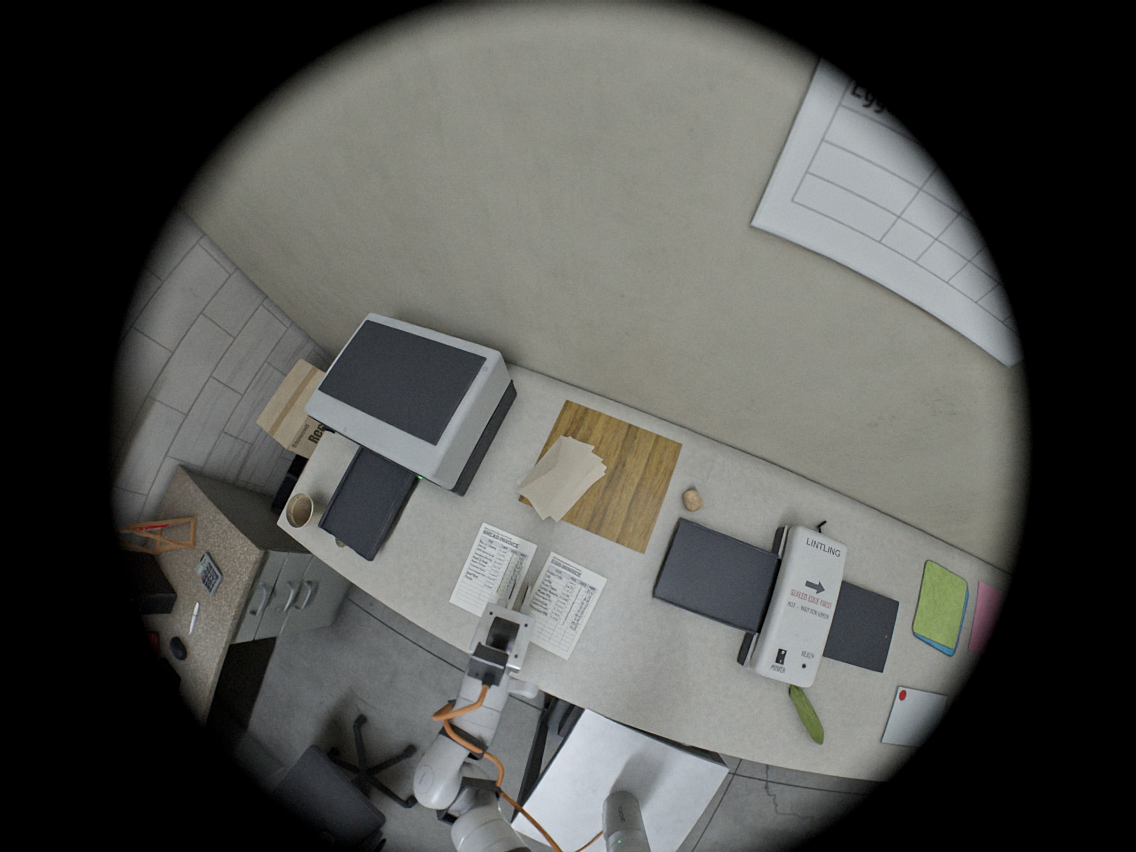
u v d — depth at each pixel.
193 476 1.050
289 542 1.146
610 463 0.792
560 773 0.638
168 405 0.915
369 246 0.627
